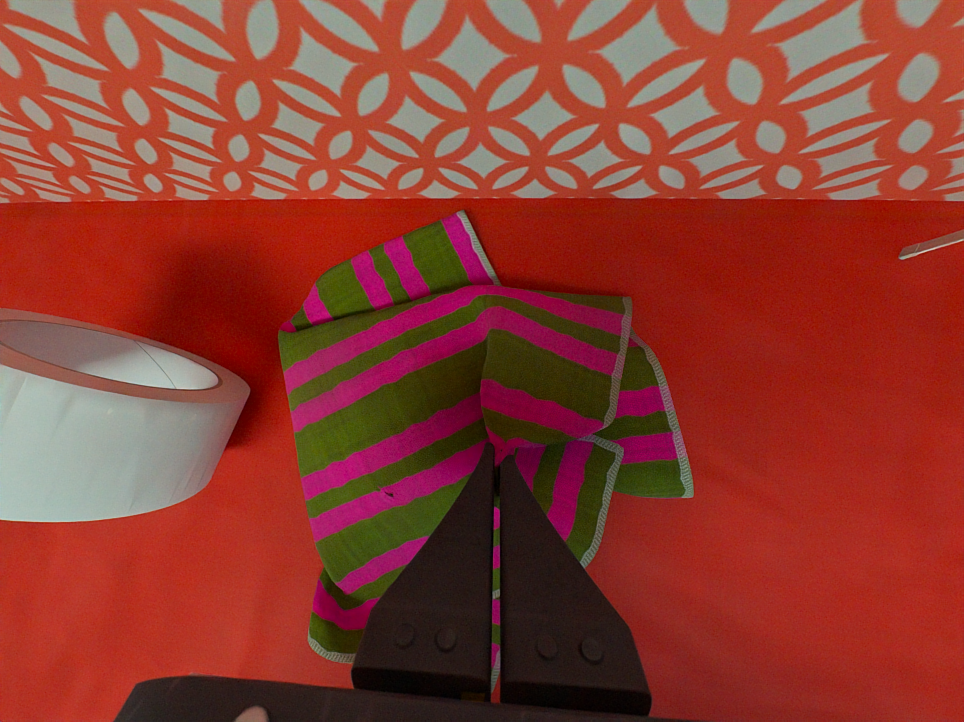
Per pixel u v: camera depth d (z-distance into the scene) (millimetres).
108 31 113
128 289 223
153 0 103
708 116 133
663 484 153
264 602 191
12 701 202
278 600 190
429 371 166
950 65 105
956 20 93
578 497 152
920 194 168
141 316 219
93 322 223
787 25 98
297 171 186
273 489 197
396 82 127
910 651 154
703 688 162
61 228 234
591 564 173
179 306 217
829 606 159
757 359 174
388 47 114
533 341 154
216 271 216
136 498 132
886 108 123
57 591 206
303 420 179
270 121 151
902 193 169
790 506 166
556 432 138
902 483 161
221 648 191
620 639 71
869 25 97
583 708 67
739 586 165
